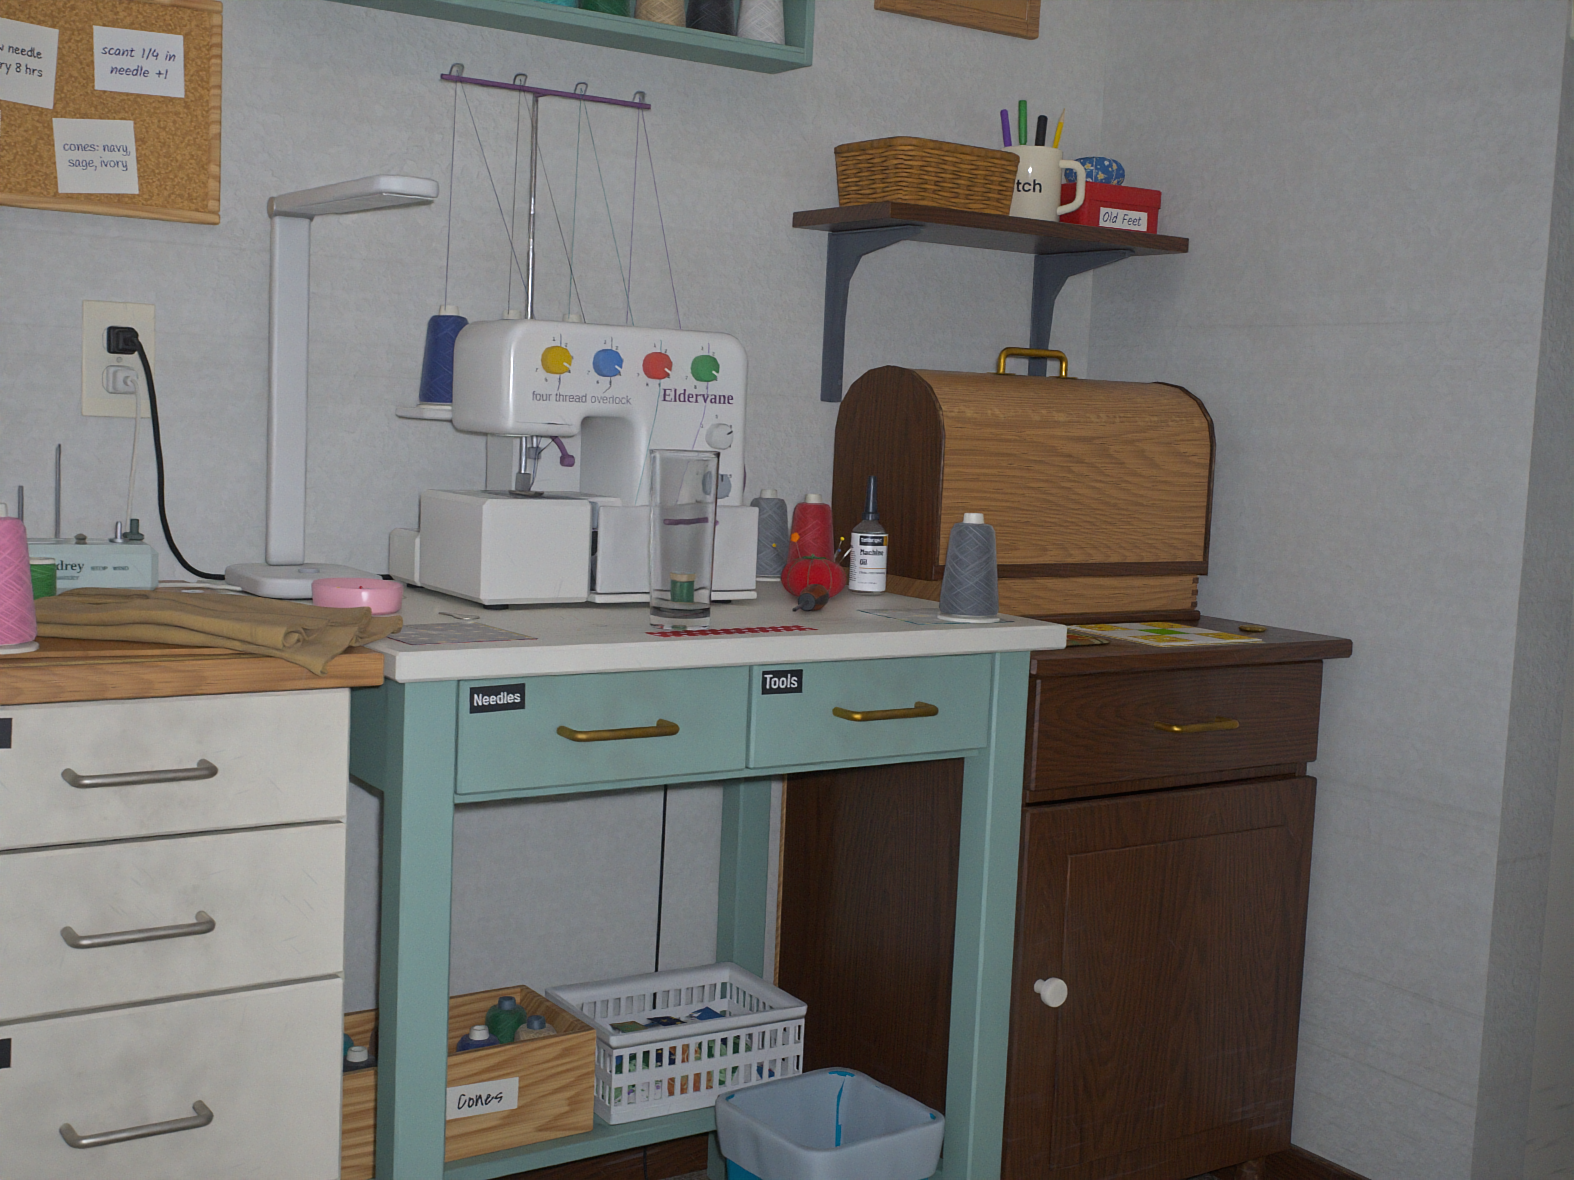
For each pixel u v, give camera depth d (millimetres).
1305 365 2216
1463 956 2045
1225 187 2317
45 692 1271
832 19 2239
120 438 1821
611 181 2094
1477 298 2015
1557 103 1931
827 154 2255
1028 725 1912
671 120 2129
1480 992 2028
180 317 1841
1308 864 2169
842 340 2275
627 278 2119
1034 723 1904
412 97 1952
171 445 1850
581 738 1511
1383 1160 2141
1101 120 2499
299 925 1416
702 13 2068
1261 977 2136
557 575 1740
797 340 2260
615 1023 2057
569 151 2061
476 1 1891
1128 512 2195
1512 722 1997
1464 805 2041
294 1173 1435
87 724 1311
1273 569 2263
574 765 1547
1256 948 2125
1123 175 2350
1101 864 1970
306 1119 1436
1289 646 2079
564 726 1533
